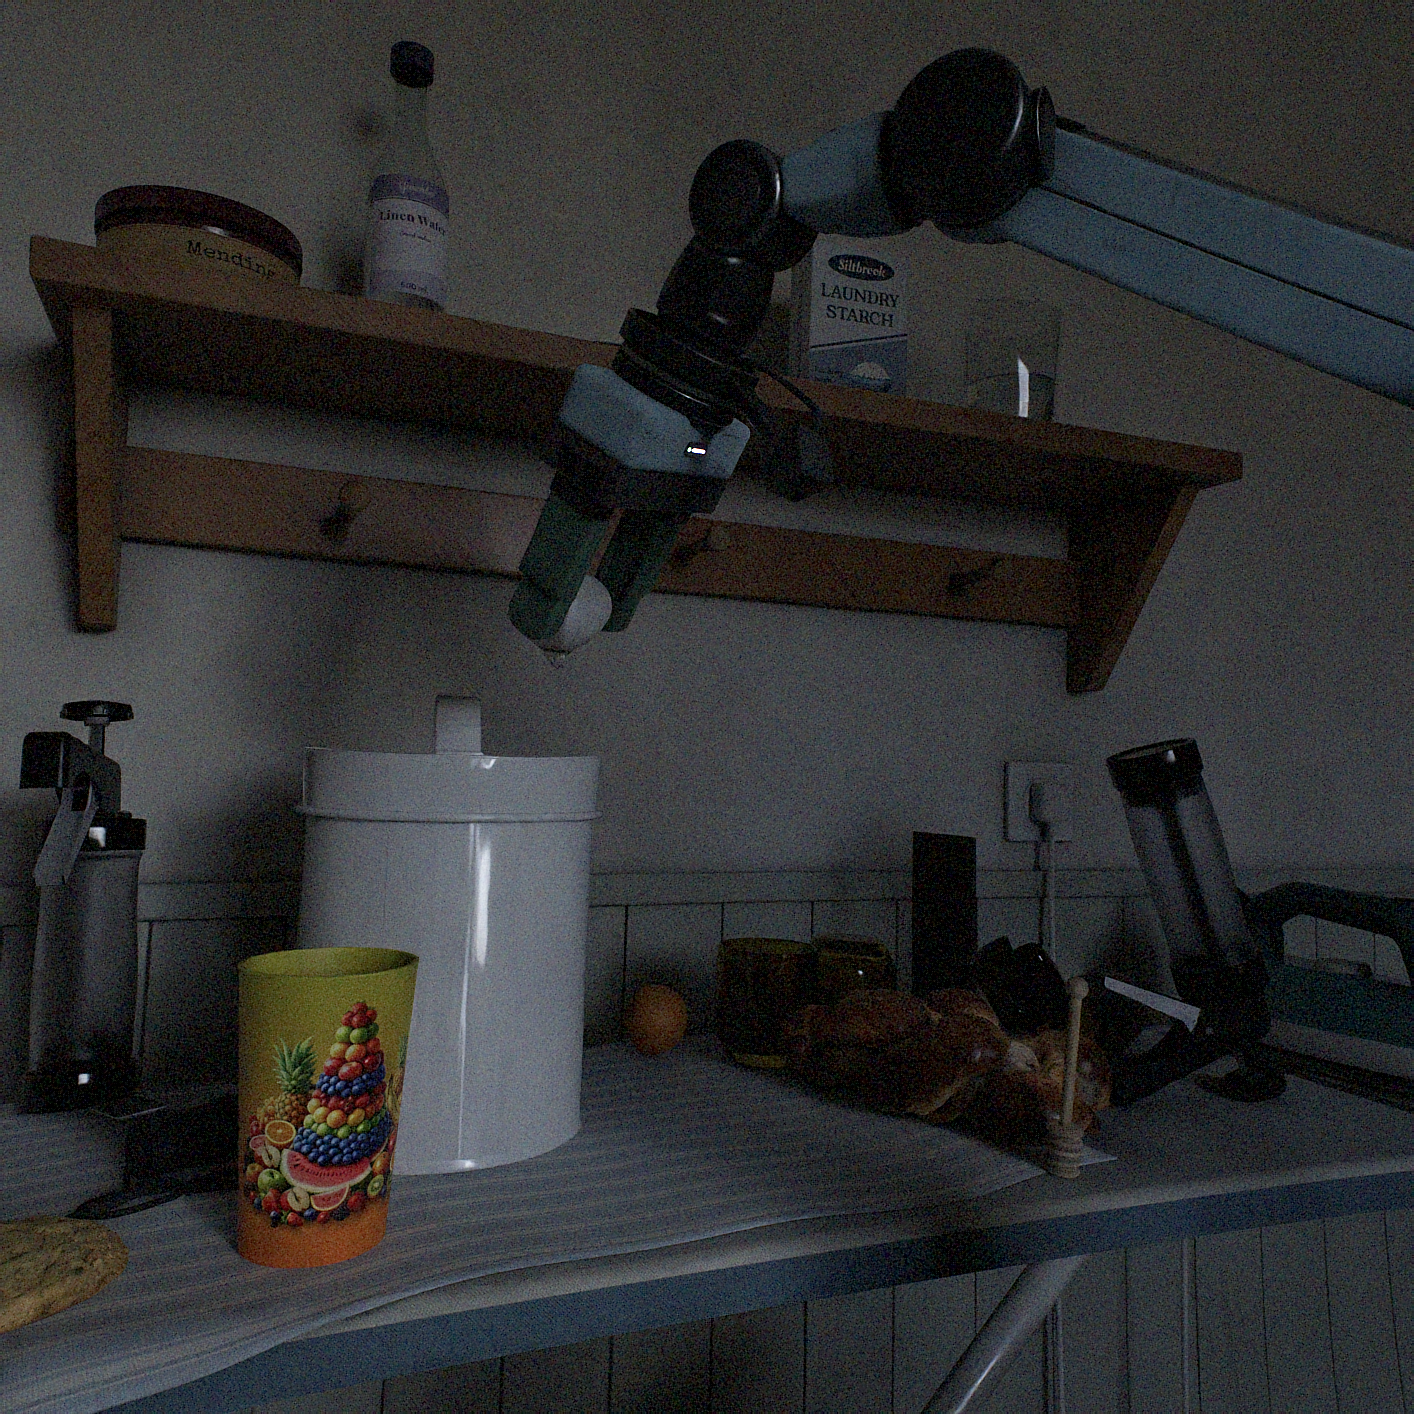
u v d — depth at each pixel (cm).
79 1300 47.3
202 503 89.2
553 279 103.3
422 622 97.2
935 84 45.0
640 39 107.7
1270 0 139.7
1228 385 134.9
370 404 92.9
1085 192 45.4
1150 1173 65.7
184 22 92.5
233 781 91.0
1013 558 119.4
